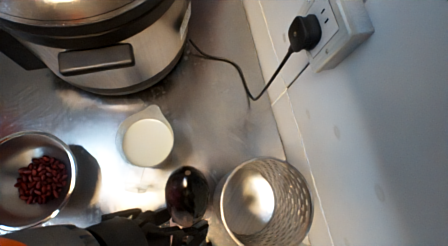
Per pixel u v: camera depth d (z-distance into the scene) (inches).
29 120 20.23
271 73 21.68
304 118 17.44
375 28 10.22
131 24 13.32
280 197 19.23
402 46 9.20
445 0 7.55
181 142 20.98
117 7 12.07
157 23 15.00
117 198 19.41
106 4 11.85
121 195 19.49
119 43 14.31
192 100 22.00
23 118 20.22
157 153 17.28
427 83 8.56
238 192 20.33
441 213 8.95
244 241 15.92
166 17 15.41
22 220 17.02
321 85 14.69
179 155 20.69
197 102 22.00
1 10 11.43
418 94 8.95
